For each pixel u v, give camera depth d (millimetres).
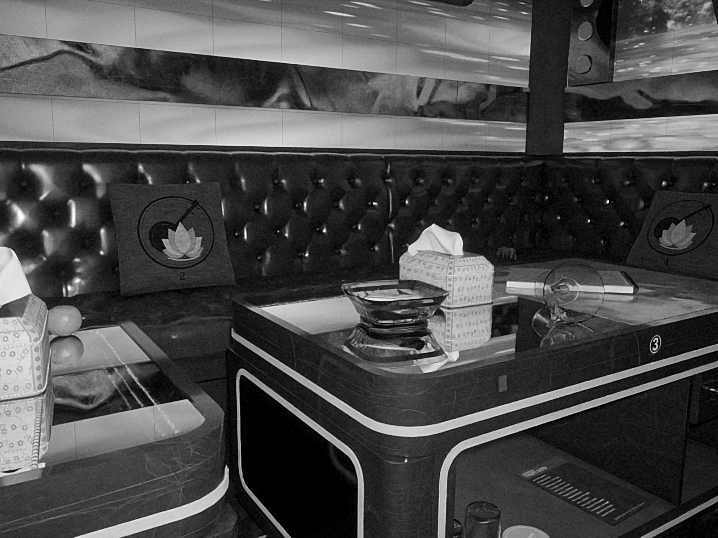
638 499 1368
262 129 2776
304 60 2840
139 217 2242
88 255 2282
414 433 875
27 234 2173
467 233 3293
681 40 3001
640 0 3163
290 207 2720
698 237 2631
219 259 2374
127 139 2472
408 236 3078
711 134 2917
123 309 2034
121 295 2202
